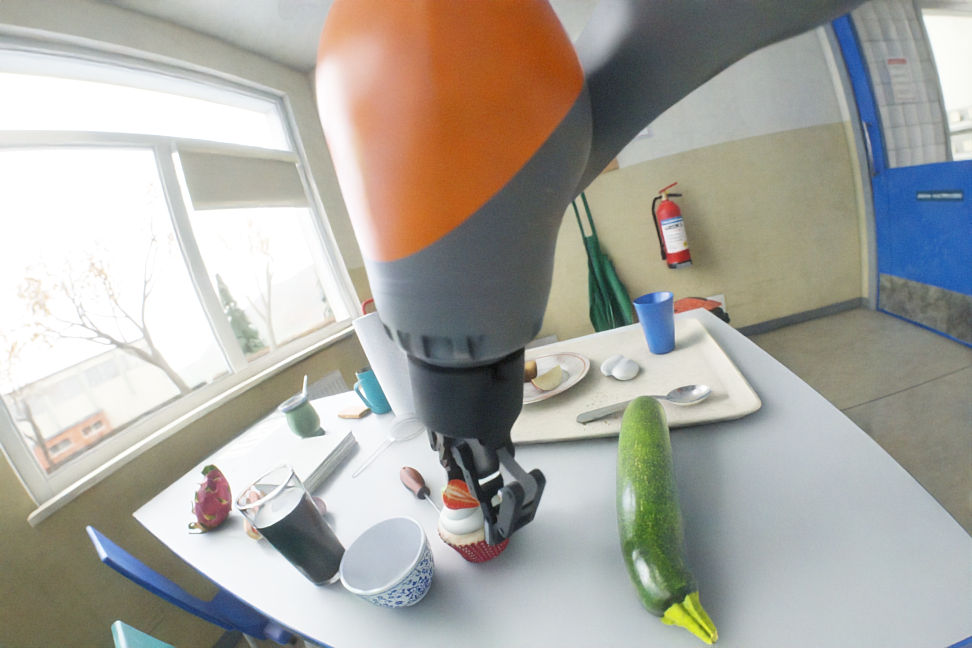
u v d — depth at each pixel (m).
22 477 0.379
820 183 1.314
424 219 0.110
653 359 0.502
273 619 0.228
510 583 0.224
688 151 1.515
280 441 0.765
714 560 0.176
